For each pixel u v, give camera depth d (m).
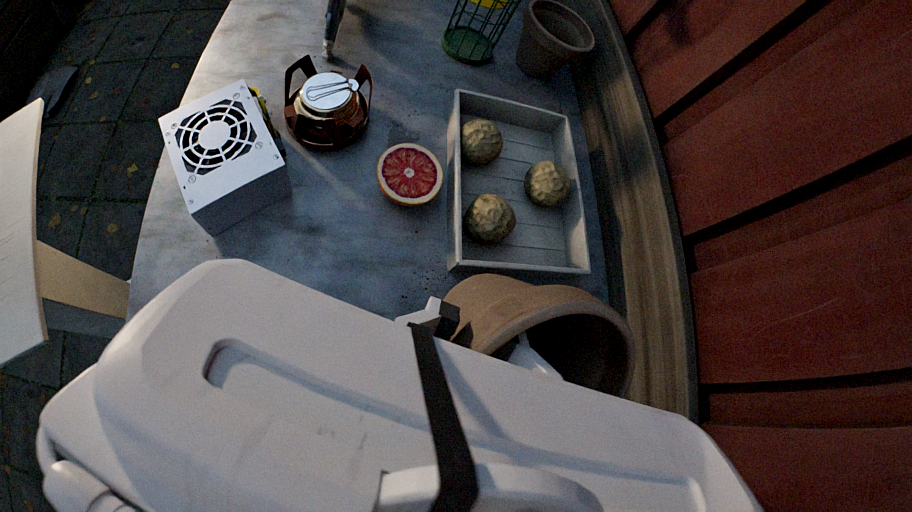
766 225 0.280
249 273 0.100
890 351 0.143
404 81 0.441
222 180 0.279
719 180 0.321
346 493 0.054
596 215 0.487
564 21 0.475
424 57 0.463
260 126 0.302
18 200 0.215
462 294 0.210
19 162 0.220
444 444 0.058
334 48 0.422
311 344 0.086
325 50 0.401
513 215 0.382
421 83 0.449
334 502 0.052
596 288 0.455
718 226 0.333
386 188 0.359
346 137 0.395
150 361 0.056
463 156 0.408
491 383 0.102
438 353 0.106
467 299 0.199
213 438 0.051
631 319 0.411
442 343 0.112
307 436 0.062
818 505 0.169
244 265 0.103
